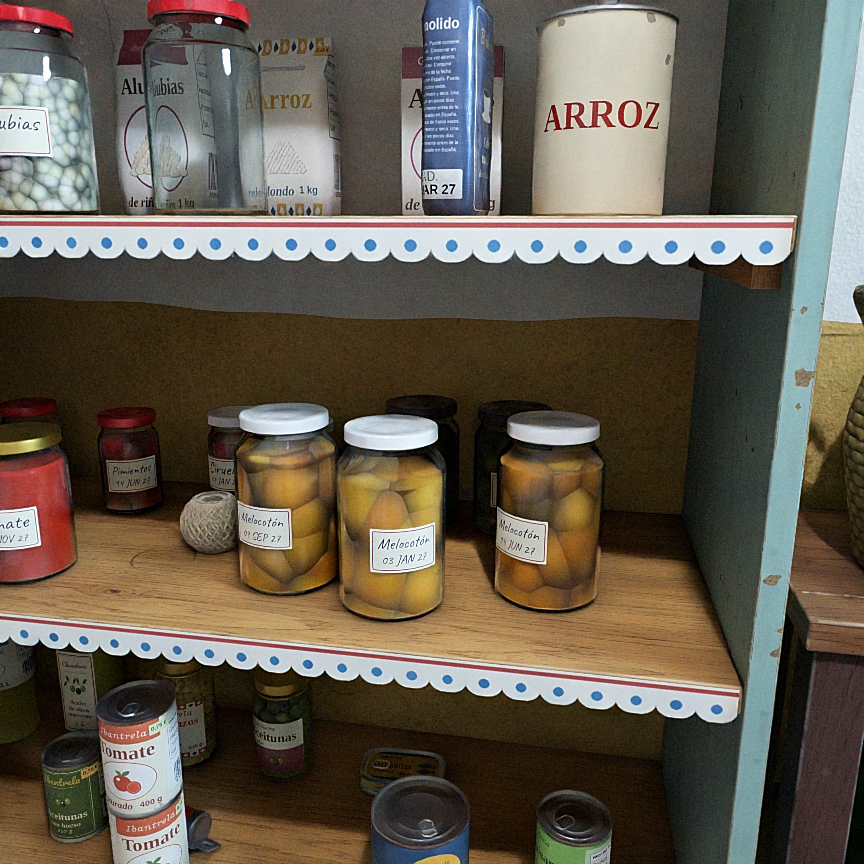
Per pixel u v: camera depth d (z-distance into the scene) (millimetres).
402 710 1114
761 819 960
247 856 888
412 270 958
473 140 580
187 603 732
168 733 799
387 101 916
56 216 613
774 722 947
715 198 839
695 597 747
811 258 514
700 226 526
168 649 692
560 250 547
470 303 955
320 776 1017
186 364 1046
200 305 1022
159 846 815
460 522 935
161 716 787
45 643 716
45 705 1167
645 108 607
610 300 923
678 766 900
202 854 891
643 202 626
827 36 482
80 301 1051
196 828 889
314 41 826
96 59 969
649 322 919
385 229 566
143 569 805
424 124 580
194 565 814
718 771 679
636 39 591
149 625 692
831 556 792
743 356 659
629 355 934
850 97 488
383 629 685
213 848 885
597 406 956
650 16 590
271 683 978
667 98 623
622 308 923
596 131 608
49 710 1155
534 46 872
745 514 623
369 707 1123
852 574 751
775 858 770
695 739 798
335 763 1041
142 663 1180
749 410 627
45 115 679
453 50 560
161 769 797
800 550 806
